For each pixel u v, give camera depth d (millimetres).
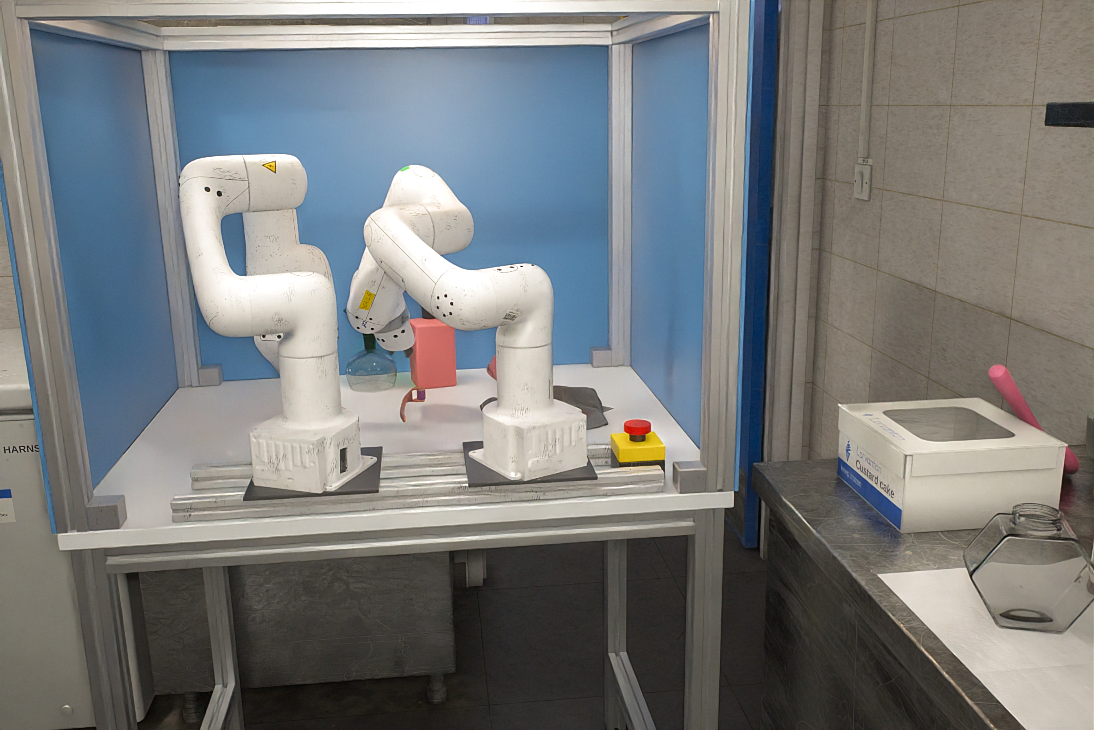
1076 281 1750
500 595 2993
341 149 1964
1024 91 1876
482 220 2031
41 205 1218
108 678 1400
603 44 1936
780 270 2946
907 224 2361
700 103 1498
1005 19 1927
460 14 1222
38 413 1280
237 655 2267
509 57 1959
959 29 2094
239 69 1906
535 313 1376
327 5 1200
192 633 2242
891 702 1082
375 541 1397
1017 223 1918
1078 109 1235
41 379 1269
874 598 1067
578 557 3233
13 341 2489
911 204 2337
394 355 2078
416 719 2396
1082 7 1701
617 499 1404
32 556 2186
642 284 1954
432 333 1936
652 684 2522
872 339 2579
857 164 2603
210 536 1346
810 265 2905
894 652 1023
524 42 1917
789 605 1391
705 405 1411
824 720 1279
